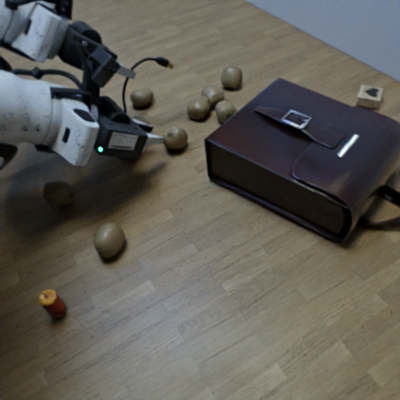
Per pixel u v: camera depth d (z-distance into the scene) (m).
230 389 0.423
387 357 0.432
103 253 0.532
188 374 0.437
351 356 0.436
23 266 0.557
